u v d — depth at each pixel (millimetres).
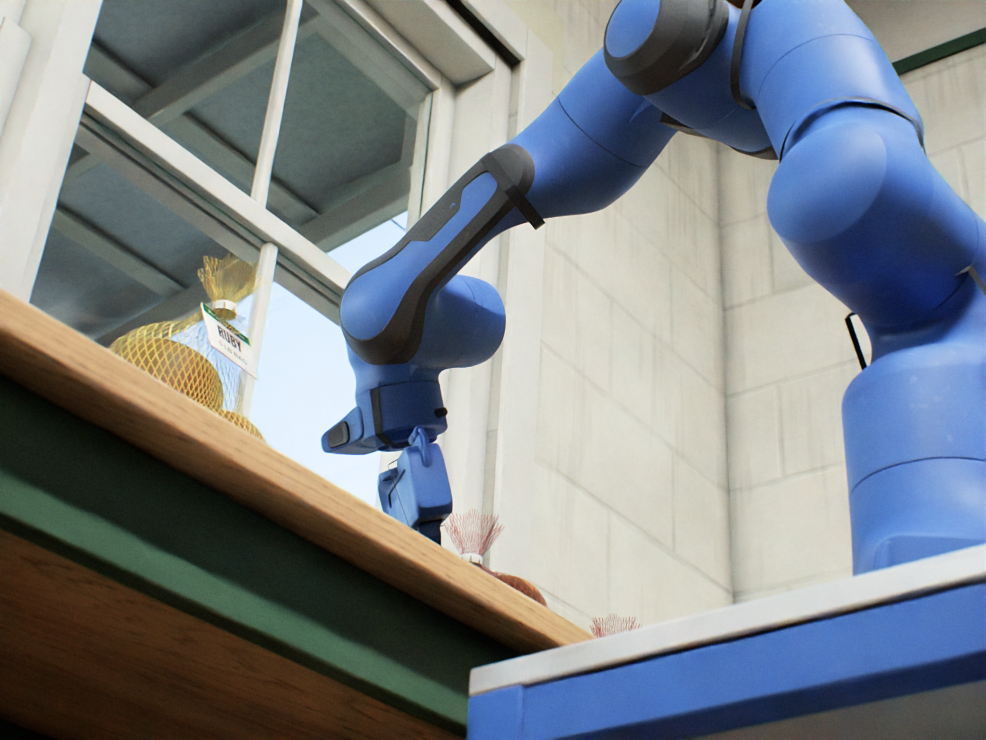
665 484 2562
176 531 820
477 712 819
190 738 1239
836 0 1213
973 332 1013
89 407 780
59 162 1684
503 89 2533
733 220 3099
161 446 814
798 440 2740
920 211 986
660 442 2592
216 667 1098
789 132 1129
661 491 2542
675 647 764
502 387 2204
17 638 1057
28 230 1561
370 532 912
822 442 2709
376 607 943
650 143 1390
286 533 894
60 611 1014
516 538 2104
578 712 782
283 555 886
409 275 1410
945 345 976
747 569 2664
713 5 1242
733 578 2671
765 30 1203
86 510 772
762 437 2788
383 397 1517
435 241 1404
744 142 1328
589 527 2305
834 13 1188
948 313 1034
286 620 872
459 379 2201
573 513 2278
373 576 950
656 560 2455
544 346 2353
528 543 2126
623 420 2502
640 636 779
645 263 2755
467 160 2448
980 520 876
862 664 699
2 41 1665
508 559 2072
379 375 1526
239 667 1097
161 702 1165
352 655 911
